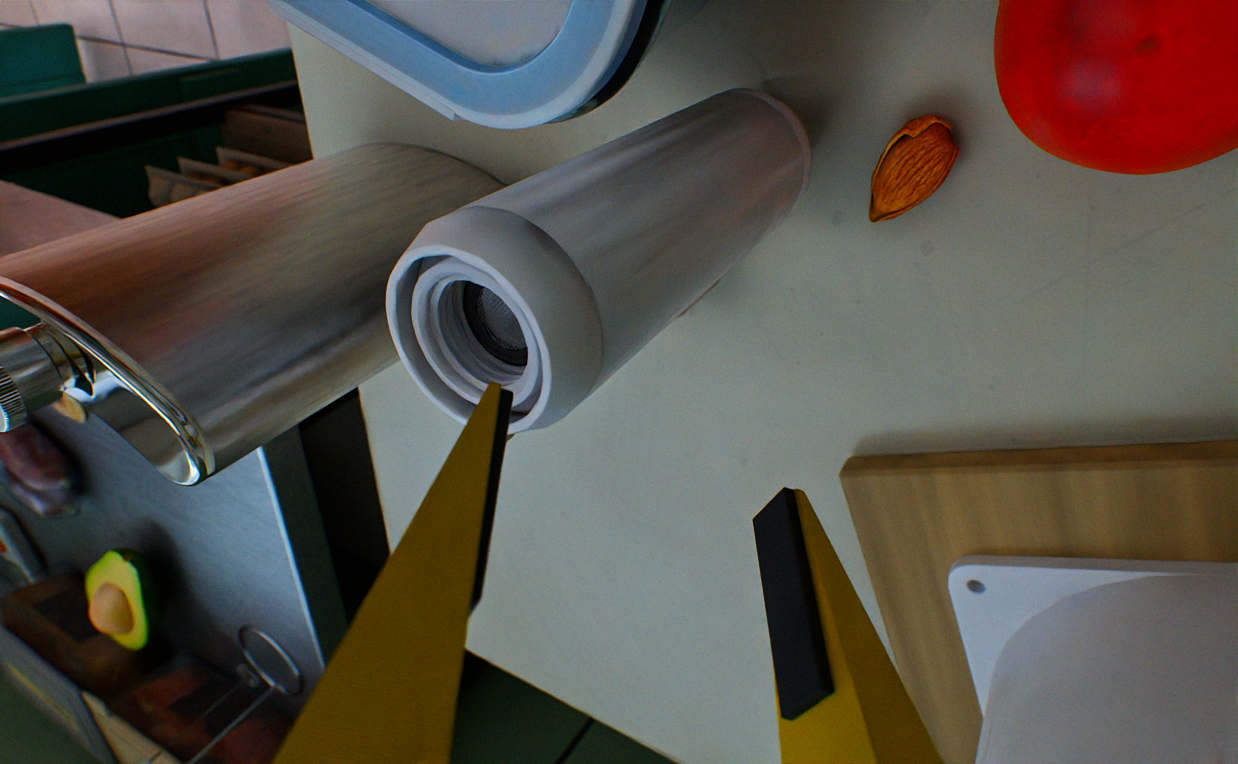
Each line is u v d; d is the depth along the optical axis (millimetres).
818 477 264
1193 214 177
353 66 284
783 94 211
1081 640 201
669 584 329
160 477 553
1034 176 190
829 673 97
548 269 112
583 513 335
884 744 88
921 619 256
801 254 230
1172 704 170
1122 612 200
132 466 570
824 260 227
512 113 160
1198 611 188
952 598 239
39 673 681
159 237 207
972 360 219
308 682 593
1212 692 168
